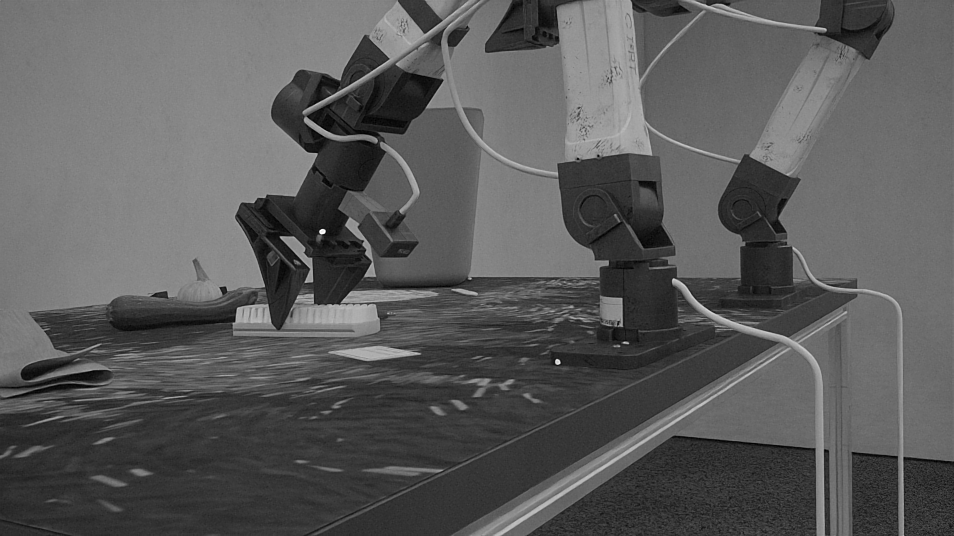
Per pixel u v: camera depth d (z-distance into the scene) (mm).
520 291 1410
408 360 722
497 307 1154
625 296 715
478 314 1072
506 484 446
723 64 3961
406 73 819
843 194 3750
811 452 3858
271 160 2023
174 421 516
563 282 1587
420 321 1014
